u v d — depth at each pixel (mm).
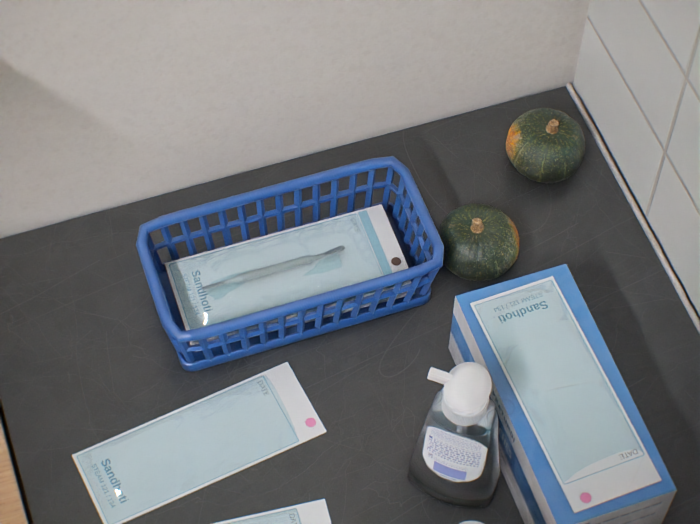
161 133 1393
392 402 1330
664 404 1333
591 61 1461
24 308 1374
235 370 1344
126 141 1385
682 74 1277
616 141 1456
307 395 1332
